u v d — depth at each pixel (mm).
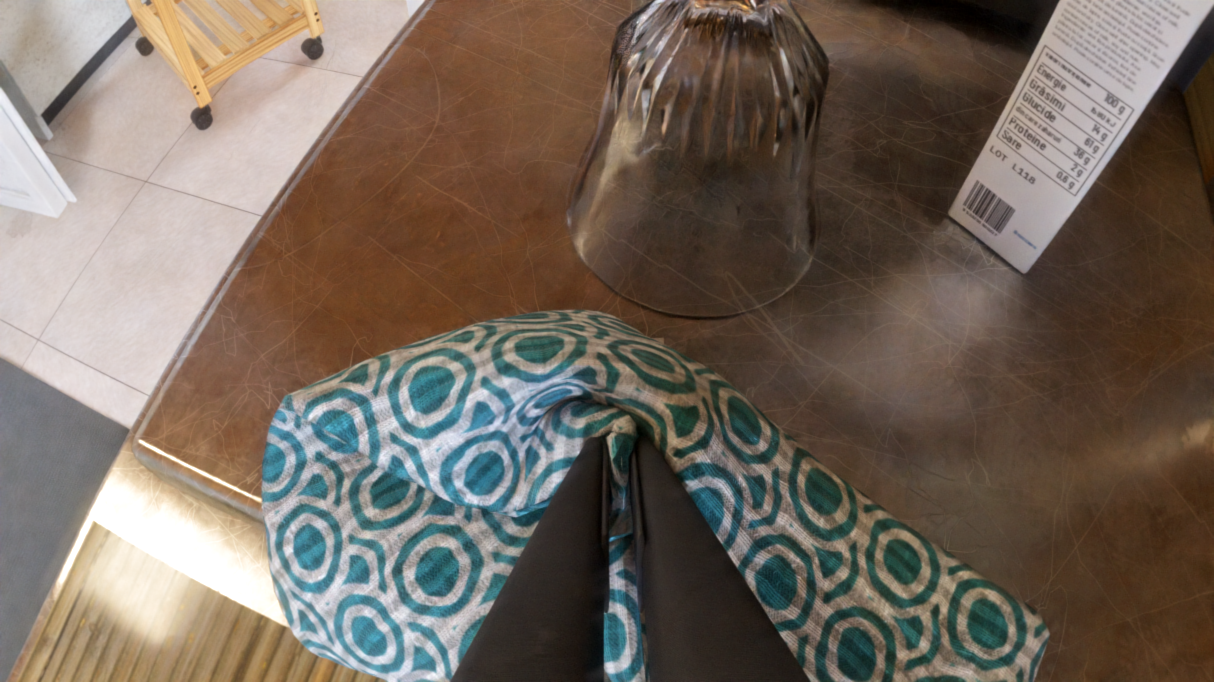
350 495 193
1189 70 404
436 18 302
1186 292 244
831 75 290
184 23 1565
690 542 129
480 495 184
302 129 1558
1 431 1165
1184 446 212
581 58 290
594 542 133
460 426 176
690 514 140
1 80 1389
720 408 187
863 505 191
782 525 183
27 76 1406
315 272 236
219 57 1493
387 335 226
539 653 98
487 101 277
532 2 309
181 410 210
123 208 1445
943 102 286
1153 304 240
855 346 228
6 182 1355
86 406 1204
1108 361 228
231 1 1601
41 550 1061
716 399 188
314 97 1609
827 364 225
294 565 189
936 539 198
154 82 1650
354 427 178
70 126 1580
